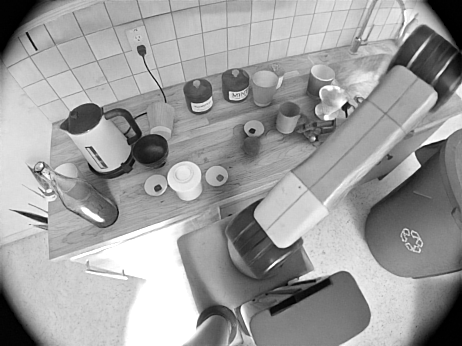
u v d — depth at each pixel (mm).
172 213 711
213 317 401
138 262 995
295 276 503
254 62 1048
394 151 1190
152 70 893
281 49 1036
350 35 1097
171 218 703
